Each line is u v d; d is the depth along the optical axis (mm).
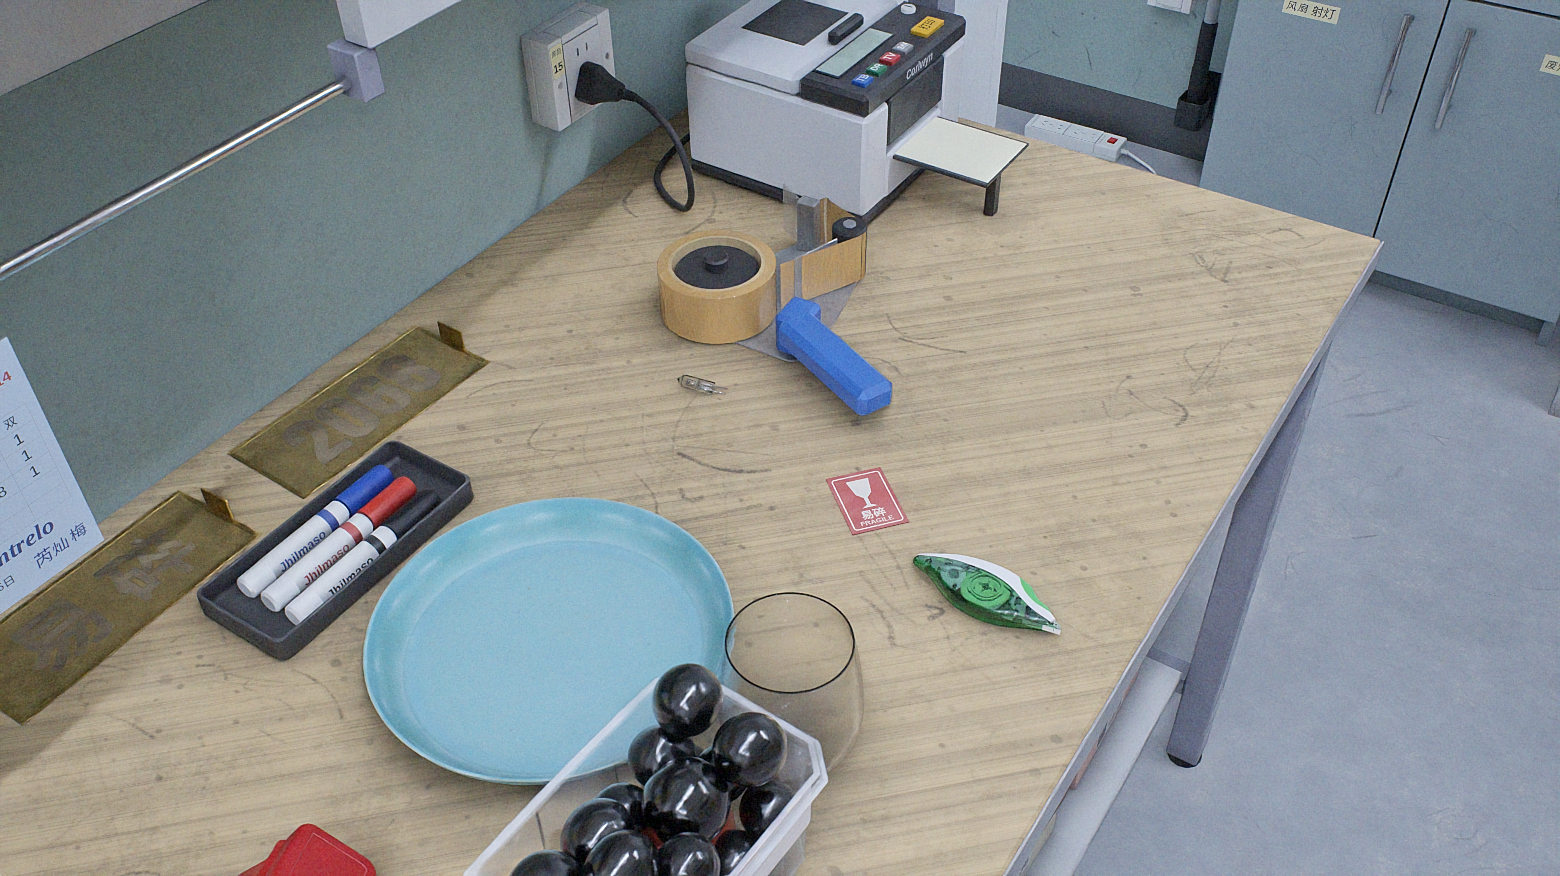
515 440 1112
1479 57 2222
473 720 902
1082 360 1176
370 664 913
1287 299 1235
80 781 881
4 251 915
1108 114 2984
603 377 1169
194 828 854
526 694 917
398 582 964
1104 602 977
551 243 1317
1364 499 2180
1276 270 1268
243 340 1111
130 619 978
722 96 1322
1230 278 1260
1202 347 1187
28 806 868
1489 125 2272
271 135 1062
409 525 1020
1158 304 1233
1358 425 2308
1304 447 2271
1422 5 2225
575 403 1145
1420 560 2084
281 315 1135
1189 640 1977
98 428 1026
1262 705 1892
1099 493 1058
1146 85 2899
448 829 851
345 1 774
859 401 1090
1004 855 832
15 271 669
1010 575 974
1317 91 2396
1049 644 950
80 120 927
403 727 887
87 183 948
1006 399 1140
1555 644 1963
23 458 713
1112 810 1774
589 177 1403
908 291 1253
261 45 1026
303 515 1029
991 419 1122
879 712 910
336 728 907
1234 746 1843
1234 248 1294
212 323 1079
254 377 1135
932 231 1323
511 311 1239
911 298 1245
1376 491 2193
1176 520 1035
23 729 911
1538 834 1742
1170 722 1873
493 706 910
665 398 1148
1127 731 1655
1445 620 1998
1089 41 2914
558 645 947
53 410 989
